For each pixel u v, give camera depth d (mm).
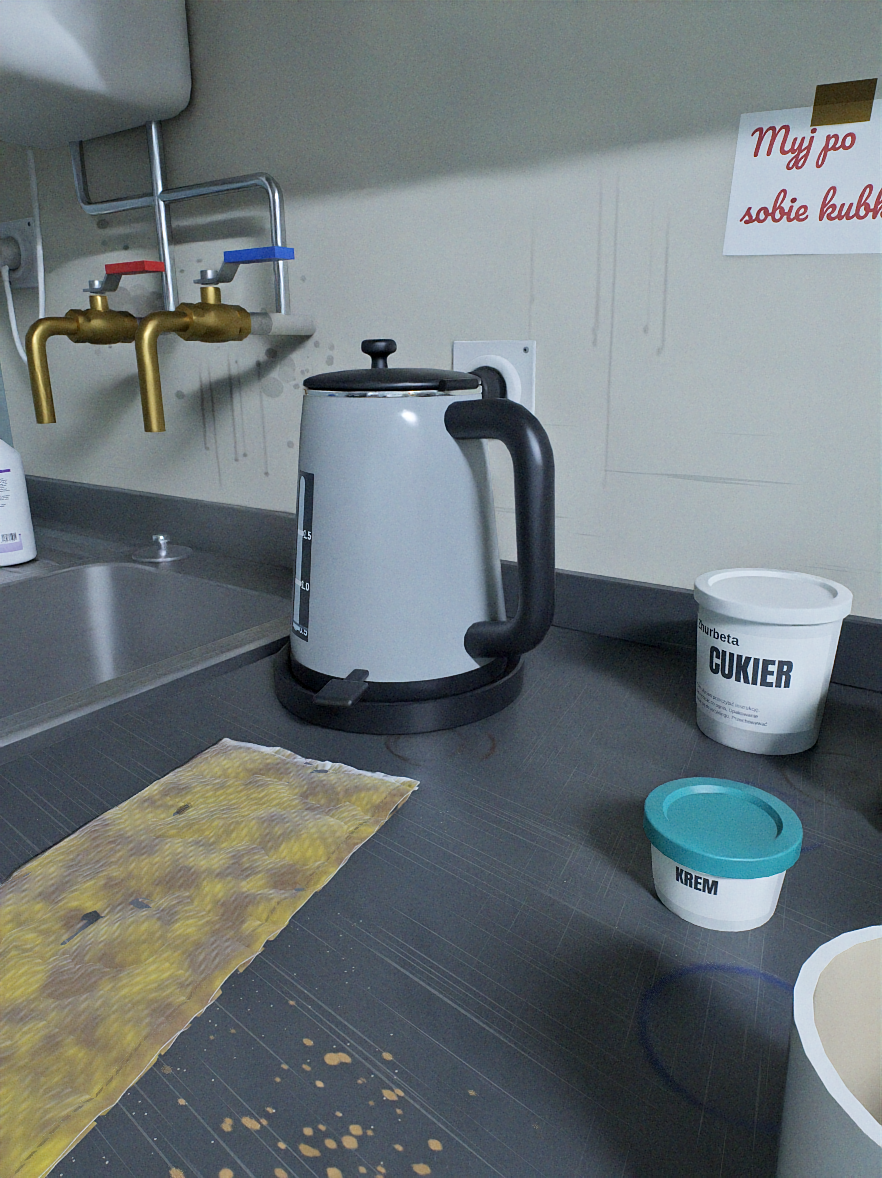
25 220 1055
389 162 730
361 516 503
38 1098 268
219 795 449
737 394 607
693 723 533
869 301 544
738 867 327
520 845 405
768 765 479
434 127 697
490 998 310
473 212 695
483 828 419
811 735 494
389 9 694
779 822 353
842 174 535
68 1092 271
